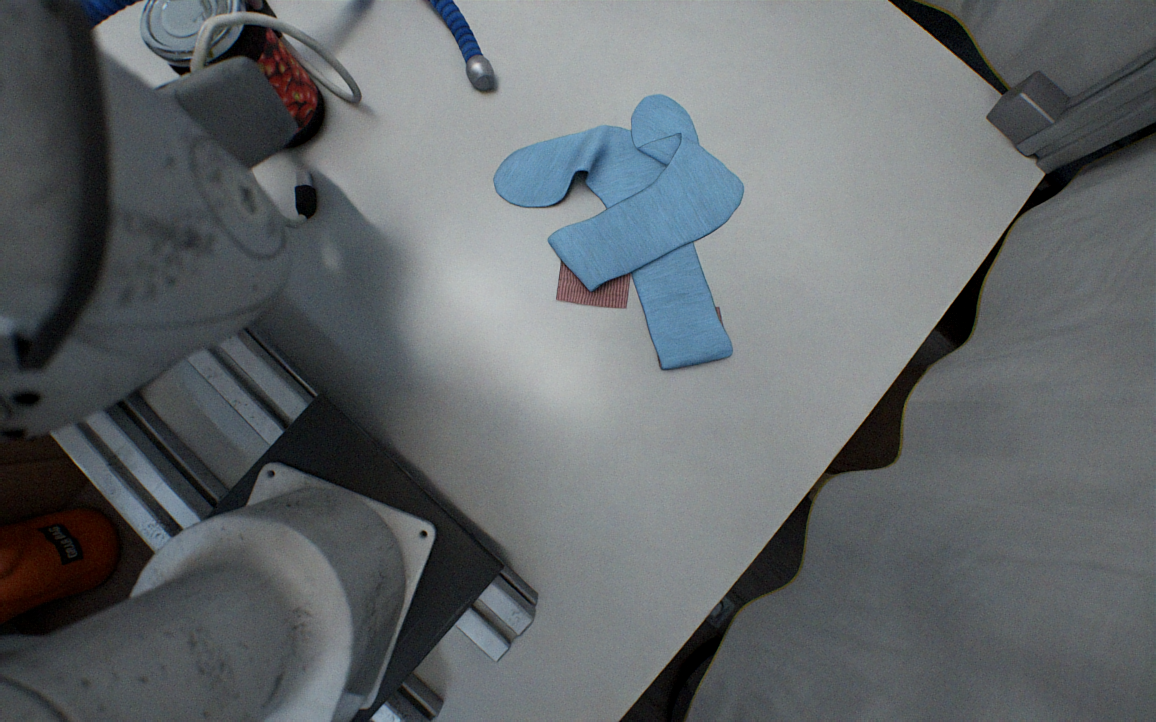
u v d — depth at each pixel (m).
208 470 0.322
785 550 1.107
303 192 0.334
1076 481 0.209
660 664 0.318
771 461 0.336
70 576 0.930
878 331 0.349
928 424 0.313
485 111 0.360
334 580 0.204
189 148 0.107
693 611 0.323
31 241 0.071
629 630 0.320
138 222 0.089
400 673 0.270
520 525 0.326
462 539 0.280
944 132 0.370
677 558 0.327
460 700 0.312
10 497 0.904
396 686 0.269
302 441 0.283
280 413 0.297
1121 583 0.143
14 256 0.070
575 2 0.373
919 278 0.355
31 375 0.104
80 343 0.105
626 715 1.055
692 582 0.325
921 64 0.376
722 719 0.273
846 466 0.790
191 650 0.146
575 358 0.340
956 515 0.223
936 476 0.288
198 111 0.177
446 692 0.312
